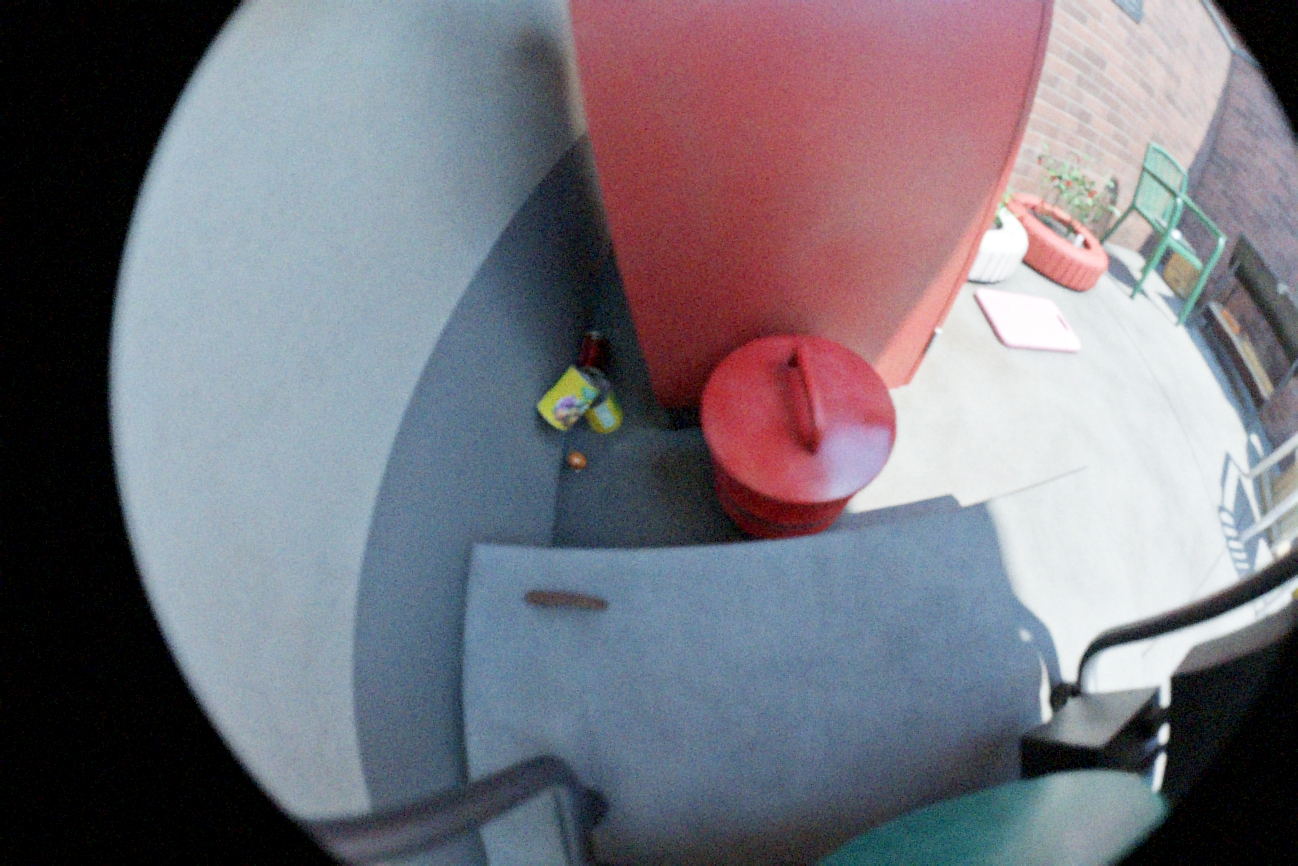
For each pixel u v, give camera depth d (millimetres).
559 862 112
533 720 224
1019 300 1001
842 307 512
